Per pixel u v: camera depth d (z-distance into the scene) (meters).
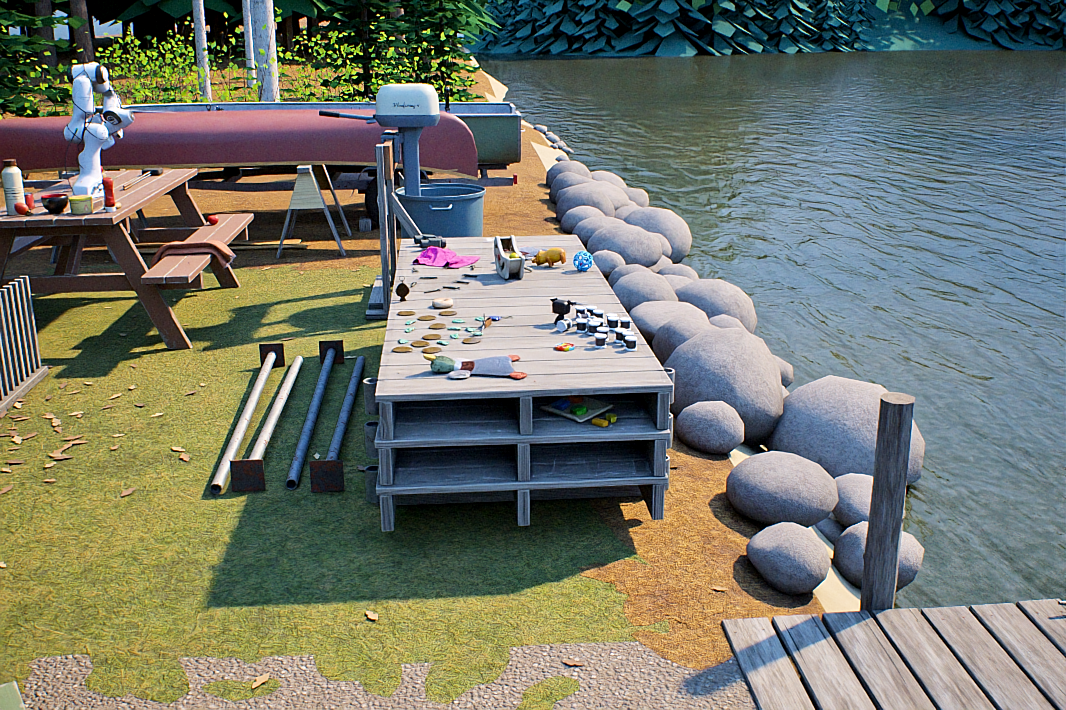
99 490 3.863
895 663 2.758
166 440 4.331
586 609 3.062
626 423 3.401
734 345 4.633
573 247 5.312
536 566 3.309
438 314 4.115
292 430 4.431
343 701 2.646
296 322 6.033
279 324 5.996
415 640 2.911
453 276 4.725
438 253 5.006
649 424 3.391
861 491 4.028
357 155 7.676
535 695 2.666
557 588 3.178
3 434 4.385
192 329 5.914
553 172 11.063
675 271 7.564
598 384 3.309
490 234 8.438
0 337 4.681
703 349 4.629
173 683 2.715
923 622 2.946
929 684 2.667
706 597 3.115
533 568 3.297
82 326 5.993
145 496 3.814
